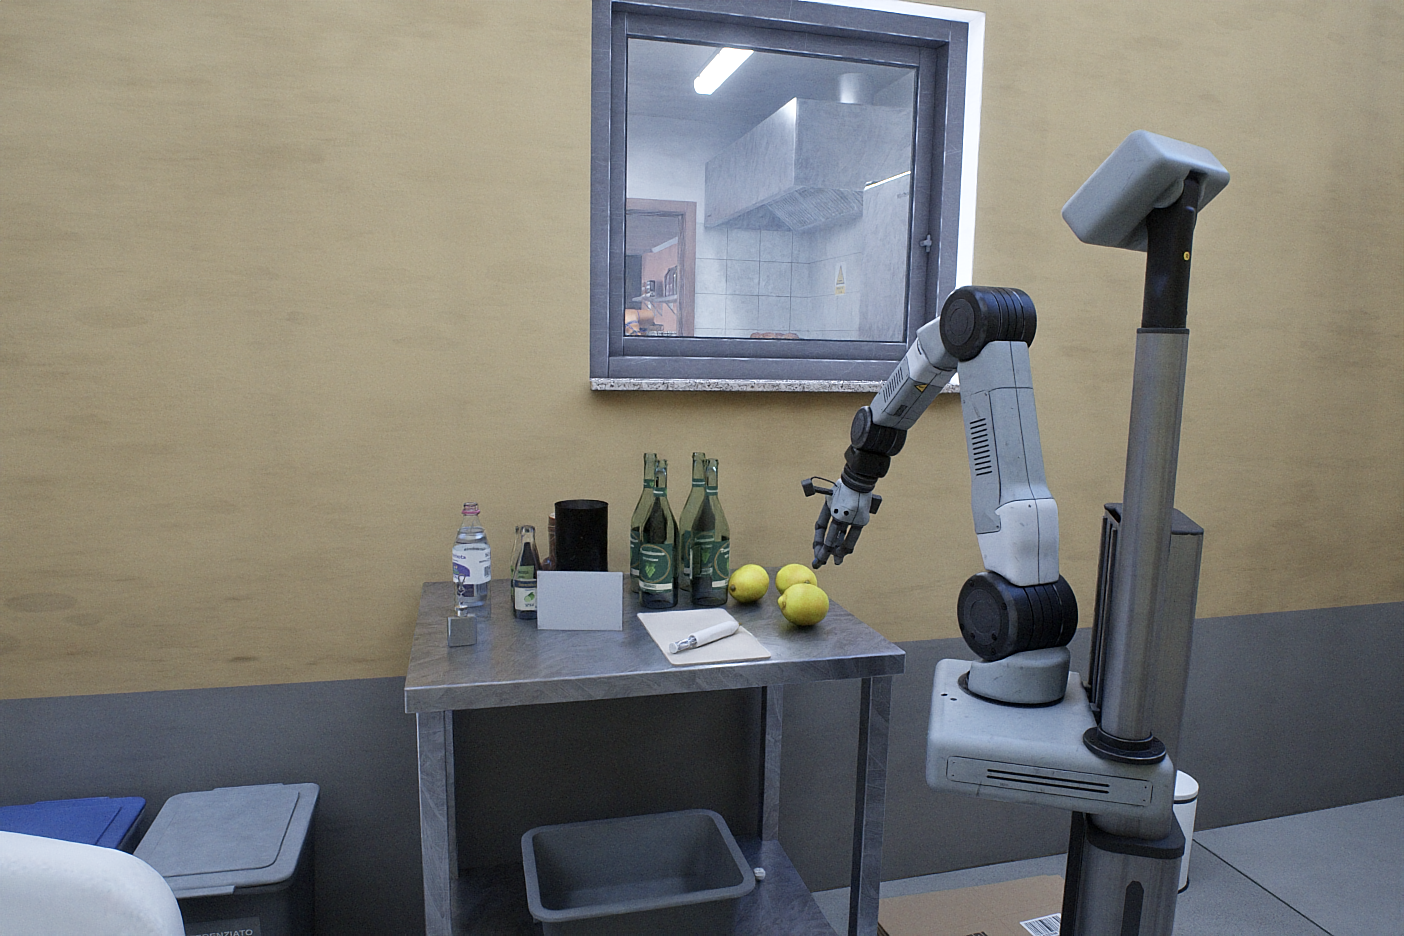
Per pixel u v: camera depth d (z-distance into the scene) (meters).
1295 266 2.352
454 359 1.845
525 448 1.907
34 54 1.578
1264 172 2.284
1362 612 2.593
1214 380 2.335
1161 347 0.942
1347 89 2.316
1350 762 2.672
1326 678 2.593
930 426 2.142
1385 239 2.419
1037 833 2.399
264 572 1.809
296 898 1.624
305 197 1.729
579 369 1.912
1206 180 0.932
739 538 2.059
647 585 1.709
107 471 1.709
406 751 1.934
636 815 2.093
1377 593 2.599
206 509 1.764
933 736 1.069
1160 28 2.148
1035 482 1.167
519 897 1.867
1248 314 2.334
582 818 2.060
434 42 1.748
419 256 1.799
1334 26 2.278
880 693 1.519
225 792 1.793
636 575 1.808
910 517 2.163
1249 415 2.381
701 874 1.953
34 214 1.615
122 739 1.783
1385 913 2.150
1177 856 1.079
